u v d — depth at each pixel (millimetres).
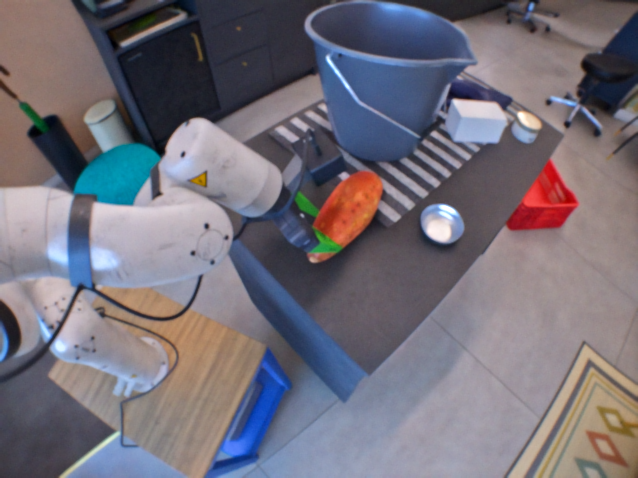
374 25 647
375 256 586
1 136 1422
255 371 661
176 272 286
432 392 1164
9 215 201
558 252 1473
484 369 1195
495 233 606
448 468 992
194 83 1693
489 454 1003
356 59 474
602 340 1200
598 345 1189
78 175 1707
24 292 363
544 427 1027
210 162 327
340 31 638
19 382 1156
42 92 1441
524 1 3599
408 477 988
